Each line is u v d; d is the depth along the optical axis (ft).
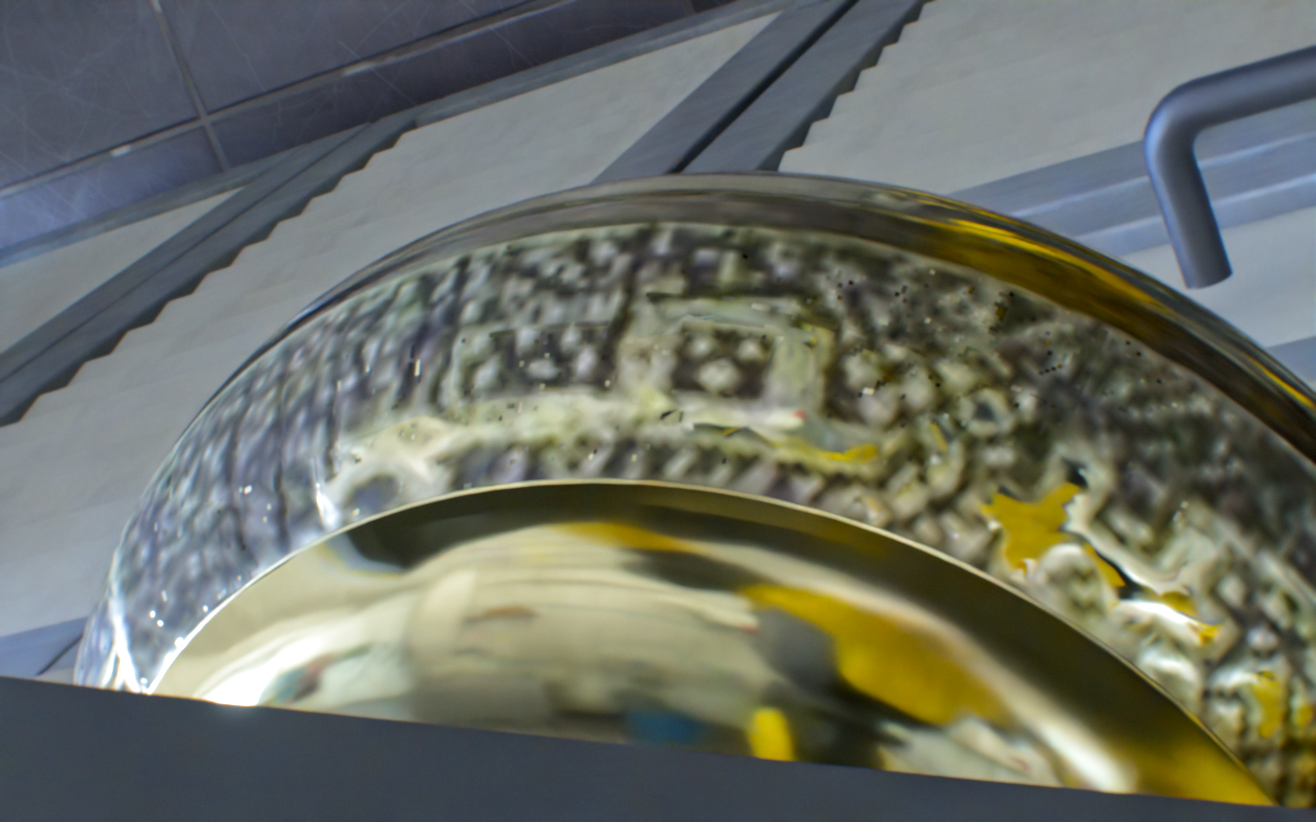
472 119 3.753
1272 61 1.572
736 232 0.514
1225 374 0.503
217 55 4.516
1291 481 0.492
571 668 0.480
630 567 0.487
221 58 4.516
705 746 0.461
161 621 0.548
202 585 0.538
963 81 2.619
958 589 0.473
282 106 4.512
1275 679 0.474
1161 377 0.494
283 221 3.477
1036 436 0.479
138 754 0.236
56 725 0.240
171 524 0.554
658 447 0.487
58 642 1.880
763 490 0.480
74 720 0.242
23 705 0.244
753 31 3.537
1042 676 0.472
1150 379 0.493
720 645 0.476
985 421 0.480
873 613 0.475
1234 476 0.486
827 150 2.568
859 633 0.475
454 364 0.512
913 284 0.499
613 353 0.498
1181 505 0.479
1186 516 0.478
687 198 0.529
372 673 0.503
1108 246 1.860
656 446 0.487
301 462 0.525
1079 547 0.472
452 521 0.502
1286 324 1.581
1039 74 2.549
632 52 3.716
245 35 4.480
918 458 0.477
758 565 0.480
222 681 0.536
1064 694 0.472
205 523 0.542
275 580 0.524
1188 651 0.471
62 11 4.589
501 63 4.331
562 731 0.468
